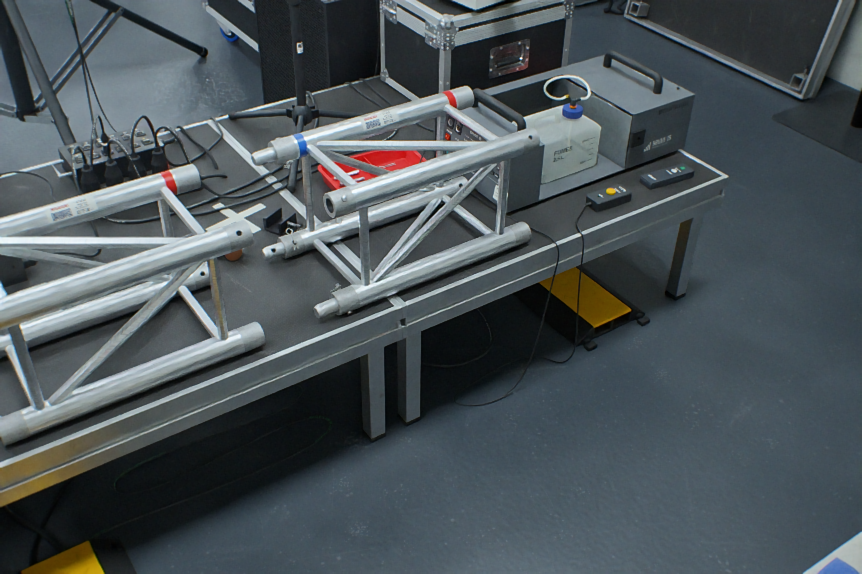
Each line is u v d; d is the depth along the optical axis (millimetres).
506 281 2161
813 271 2800
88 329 1920
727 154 3353
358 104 2738
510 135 1995
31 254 1769
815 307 2662
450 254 2065
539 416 2304
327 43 2846
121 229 2208
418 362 2169
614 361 2468
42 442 1673
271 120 2651
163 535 2006
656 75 2420
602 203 2289
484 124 2292
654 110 2382
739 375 2432
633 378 2417
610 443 2236
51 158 3259
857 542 1108
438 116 2150
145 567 1941
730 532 2035
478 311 2625
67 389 1679
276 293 2024
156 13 4316
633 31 4233
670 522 2054
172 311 1970
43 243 1689
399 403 2257
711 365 2461
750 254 2864
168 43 4050
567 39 2754
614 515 2066
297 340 1903
